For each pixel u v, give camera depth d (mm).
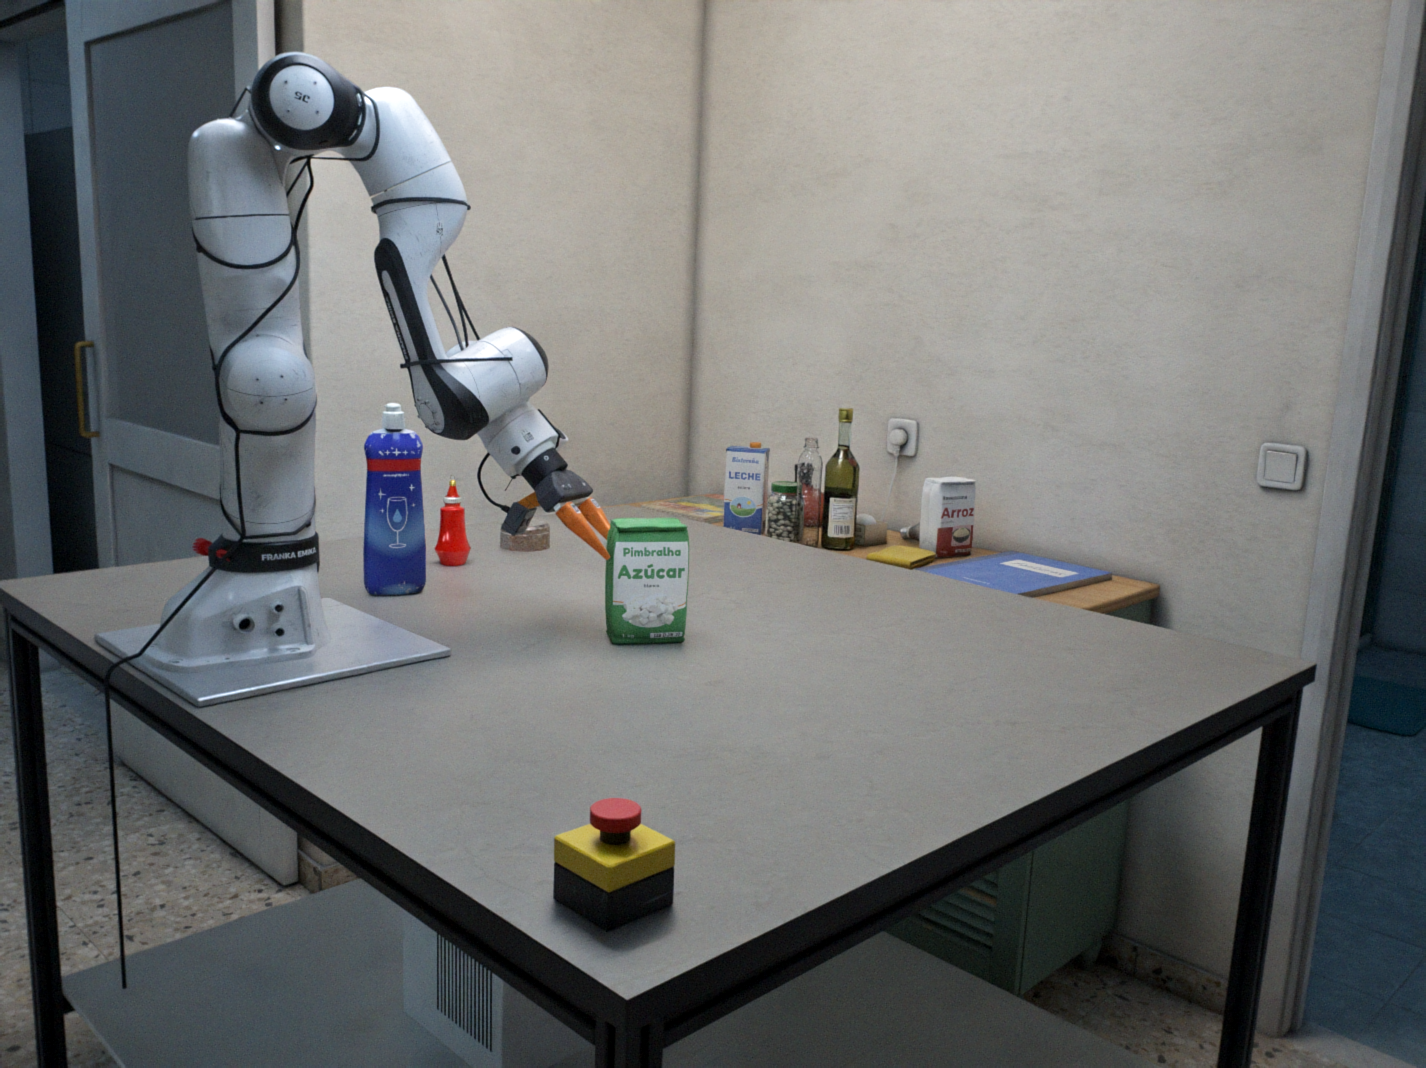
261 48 2450
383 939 2170
